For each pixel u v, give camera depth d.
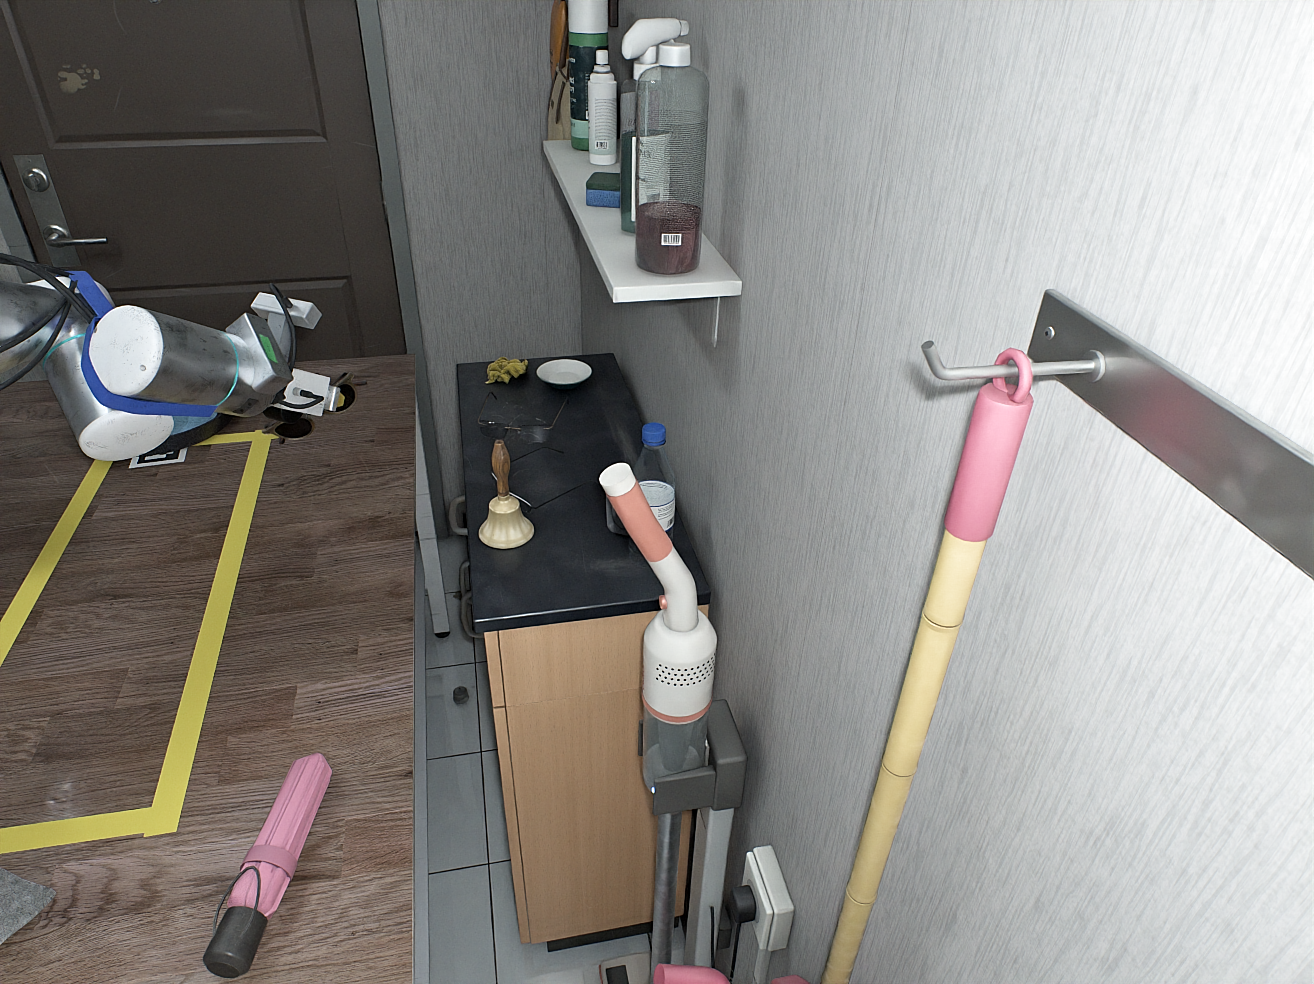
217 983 0.826
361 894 0.905
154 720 1.086
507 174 2.192
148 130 1.973
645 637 1.011
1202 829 0.403
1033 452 0.500
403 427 1.697
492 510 1.268
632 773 1.412
